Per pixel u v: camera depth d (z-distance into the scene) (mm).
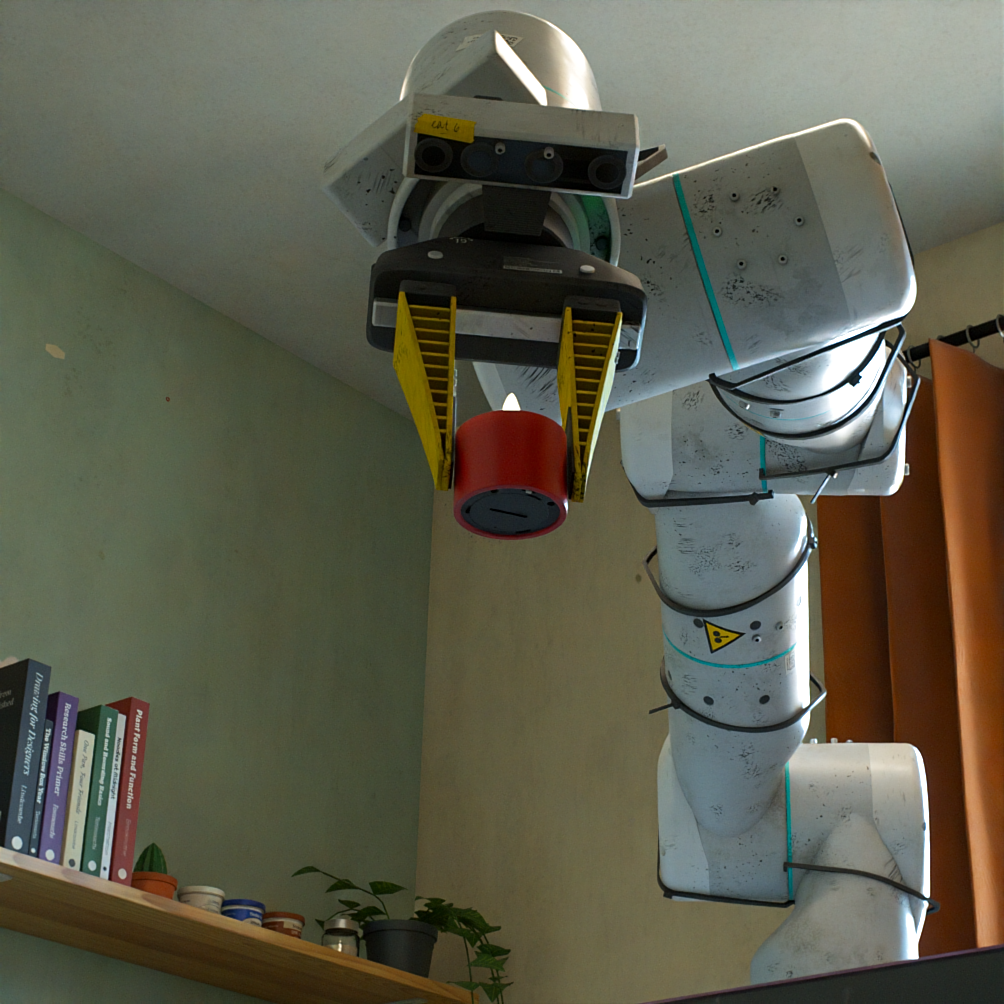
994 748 3044
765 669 1529
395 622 3956
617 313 823
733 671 1526
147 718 3095
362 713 3820
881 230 998
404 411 4118
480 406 4093
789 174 1008
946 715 3153
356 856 3711
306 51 3148
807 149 1015
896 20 3054
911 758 1643
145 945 3166
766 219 1003
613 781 3603
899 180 3401
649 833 3516
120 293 3628
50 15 3089
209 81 3217
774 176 1010
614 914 3503
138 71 3200
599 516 3841
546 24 1048
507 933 3634
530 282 837
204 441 3691
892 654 3131
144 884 3125
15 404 3382
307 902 3590
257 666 3646
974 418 3277
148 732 3417
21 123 3323
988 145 3313
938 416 3231
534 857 3655
